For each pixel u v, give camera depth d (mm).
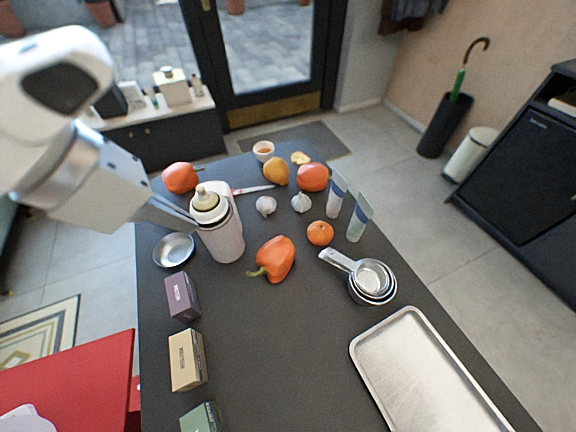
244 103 2007
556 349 1098
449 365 383
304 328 420
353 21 1780
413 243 1446
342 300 451
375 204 1639
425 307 445
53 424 392
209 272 484
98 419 396
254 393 363
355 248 522
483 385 372
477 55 1572
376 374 376
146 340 406
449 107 1617
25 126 124
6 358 1052
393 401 355
